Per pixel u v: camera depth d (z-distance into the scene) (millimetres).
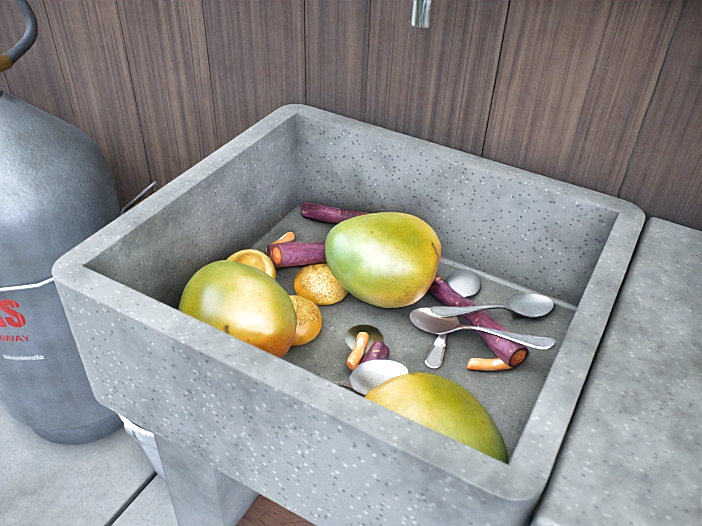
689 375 602
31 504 1284
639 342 632
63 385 1233
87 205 1080
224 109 1075
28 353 1165
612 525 487
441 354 816
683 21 679
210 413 653
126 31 1087
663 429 555
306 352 817
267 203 966
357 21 866
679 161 760
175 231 796
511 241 887
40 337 1147
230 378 595
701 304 676
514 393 779
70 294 661
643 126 758
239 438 652
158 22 1041
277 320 722
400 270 806
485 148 876
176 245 807
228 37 988
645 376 599
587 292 672
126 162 1287
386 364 766
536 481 504
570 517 490
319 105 974
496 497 496
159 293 810
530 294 903
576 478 516
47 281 1077
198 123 1124
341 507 627
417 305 889
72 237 1074
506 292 915
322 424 560
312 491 638
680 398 581
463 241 928
